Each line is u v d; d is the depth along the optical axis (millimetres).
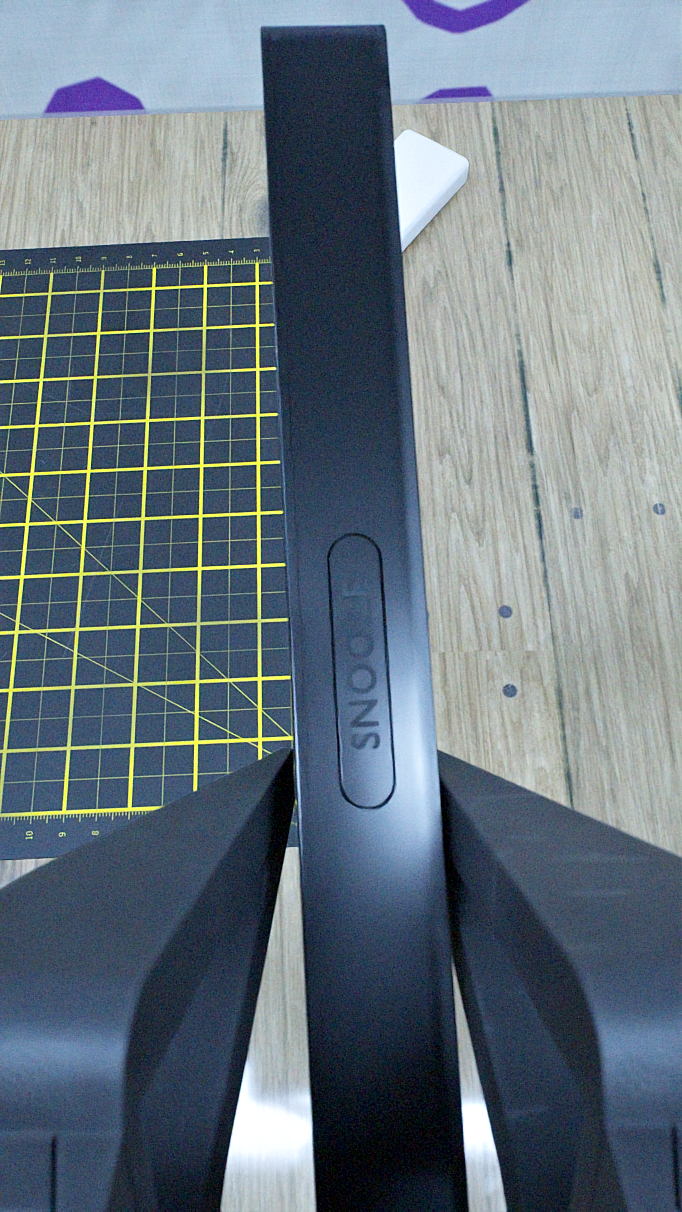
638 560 397
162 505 410
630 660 381
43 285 457
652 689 376
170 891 87
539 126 492
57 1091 67
